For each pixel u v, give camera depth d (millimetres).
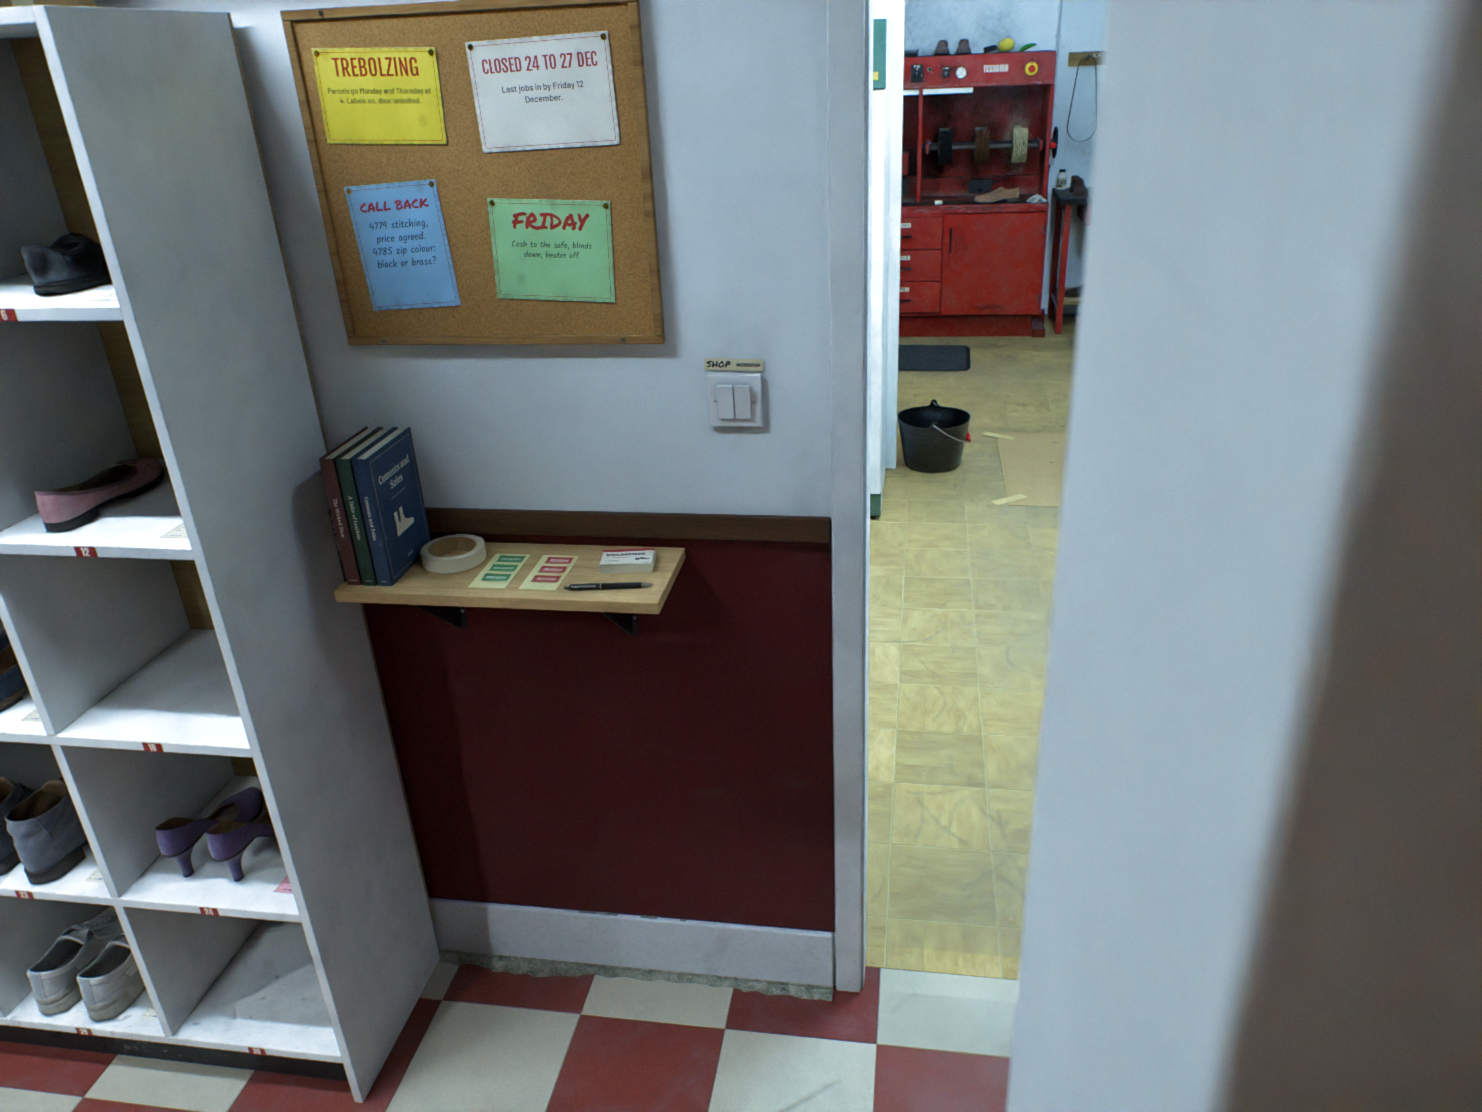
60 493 1560
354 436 1728
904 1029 2081
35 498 1649
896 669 3278
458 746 2064
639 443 1730
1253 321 71
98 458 1773
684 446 1720
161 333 1402
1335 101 57
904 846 2555
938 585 3772
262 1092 2014
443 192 1592
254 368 1600
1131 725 106
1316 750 62
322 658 1806
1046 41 6636
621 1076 2012
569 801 2080
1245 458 71
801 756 1947
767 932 2132
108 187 1304
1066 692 151
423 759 2092
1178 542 89
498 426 1756
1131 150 114
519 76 1502
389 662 2002
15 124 1594
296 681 1731
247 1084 2031
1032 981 181
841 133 1469
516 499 1810
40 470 1657
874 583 3807
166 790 1958
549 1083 2005
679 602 1847
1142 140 108
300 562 1733
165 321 1408
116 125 1314
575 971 2246
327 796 1833
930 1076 1984
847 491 1696
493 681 1983
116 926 2186
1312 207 60
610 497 1780
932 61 6398
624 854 2118
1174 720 89
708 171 1529
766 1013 2129
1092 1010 123
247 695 1604
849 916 2080
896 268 4445
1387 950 67
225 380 1534
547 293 1632
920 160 6619
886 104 3732
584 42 1469
